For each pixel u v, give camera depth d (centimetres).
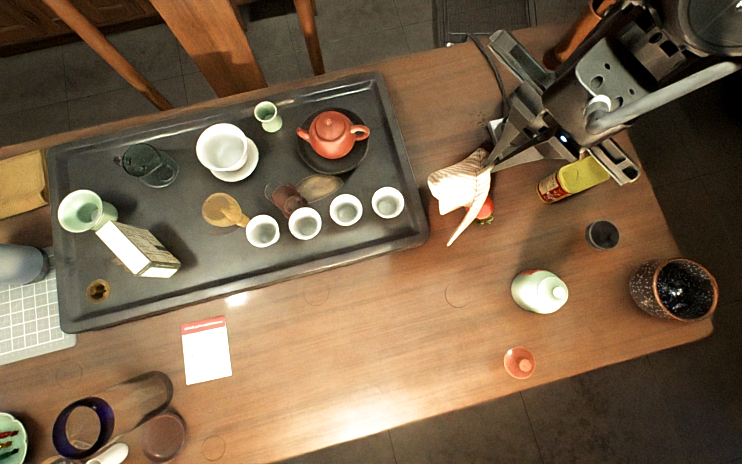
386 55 151.3
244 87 72.6
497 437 121.0
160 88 147.6
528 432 121.3
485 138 66.0
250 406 56.4
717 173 140.9
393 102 67.4
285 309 59.5
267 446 55.2
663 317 54.8
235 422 55.9
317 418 56.1
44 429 55.6
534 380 57.3
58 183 58.6
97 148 60.6
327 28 153.9
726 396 124.0
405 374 57.5
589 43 20.9
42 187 62.6
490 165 30.0
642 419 122.3
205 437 55.4
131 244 48.8
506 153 63.6
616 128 15.8
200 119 61.0
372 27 154.1
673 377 125.2
